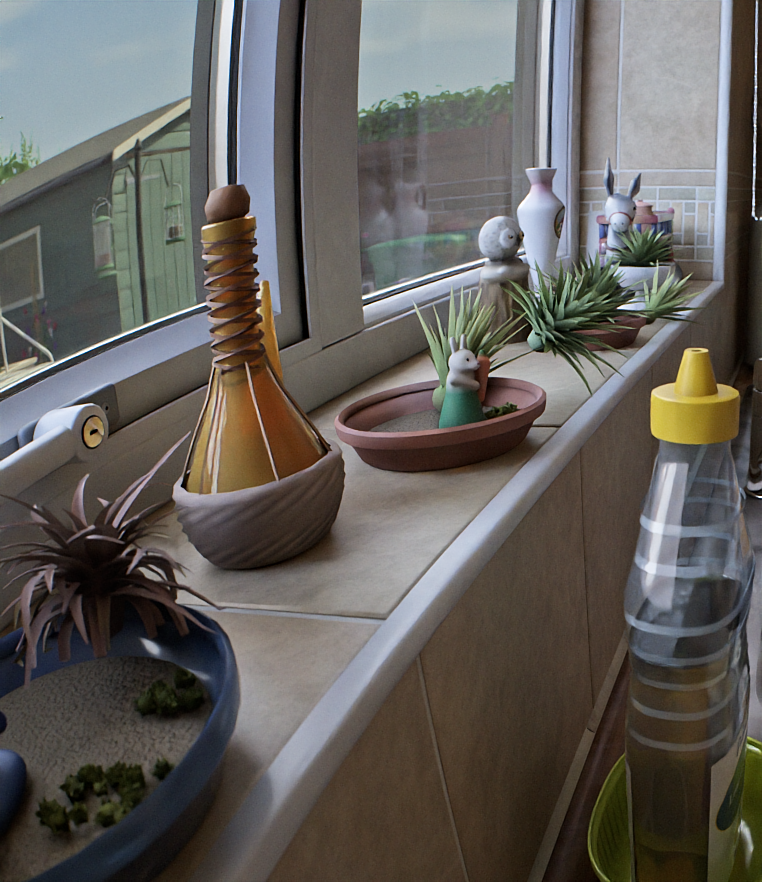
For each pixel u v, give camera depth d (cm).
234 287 24.8
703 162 97.3
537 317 49.3
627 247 83.5
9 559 16.0
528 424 40.7
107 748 18.0
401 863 26.3
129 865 14.4
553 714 44.9
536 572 39.6
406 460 37.6
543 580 40.9
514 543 35.9
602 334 61.2
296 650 24.6
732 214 112.1
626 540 60.8
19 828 15.0
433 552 30.7
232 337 25.7
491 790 35.4
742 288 141.0
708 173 98.2
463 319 42.7
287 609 27.0
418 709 27.2
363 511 34.3
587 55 89.4
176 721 19.2
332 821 21.5
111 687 20.4
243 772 19.5
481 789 34.1
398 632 25.7
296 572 29.3
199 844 17.1
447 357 42.6
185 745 18.4
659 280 77.8
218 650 20.1
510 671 37.0
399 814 26.0
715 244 103.6
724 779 35.6
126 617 22.0
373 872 24.1
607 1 84.4
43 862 14.2
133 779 16.5
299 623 26.1
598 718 54.5
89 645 21.6
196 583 28.6
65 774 16.9
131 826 13.9
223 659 19.3
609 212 79.3
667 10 84.8
